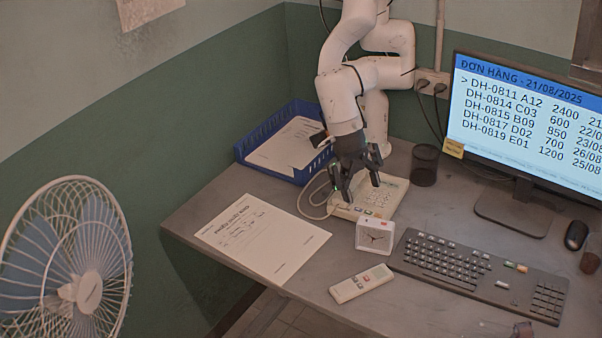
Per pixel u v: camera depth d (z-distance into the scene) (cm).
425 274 106.9
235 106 148.8
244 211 130.7
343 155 104.9
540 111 104.9
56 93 93.1
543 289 99.4
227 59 138.6
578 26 105.3
